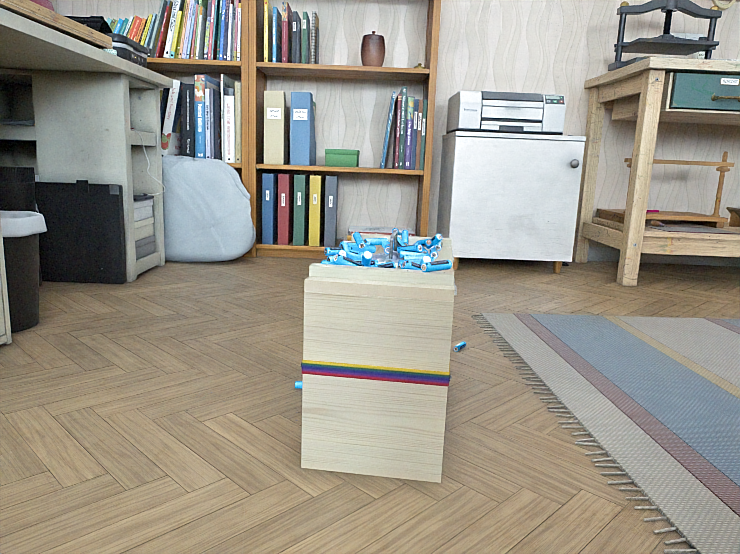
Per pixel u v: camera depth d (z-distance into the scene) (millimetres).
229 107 2474
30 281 1432
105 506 741
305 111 2485
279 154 2524
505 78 2724
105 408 1023
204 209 2340
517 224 2413
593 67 2715
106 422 970
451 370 1280
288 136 2776
